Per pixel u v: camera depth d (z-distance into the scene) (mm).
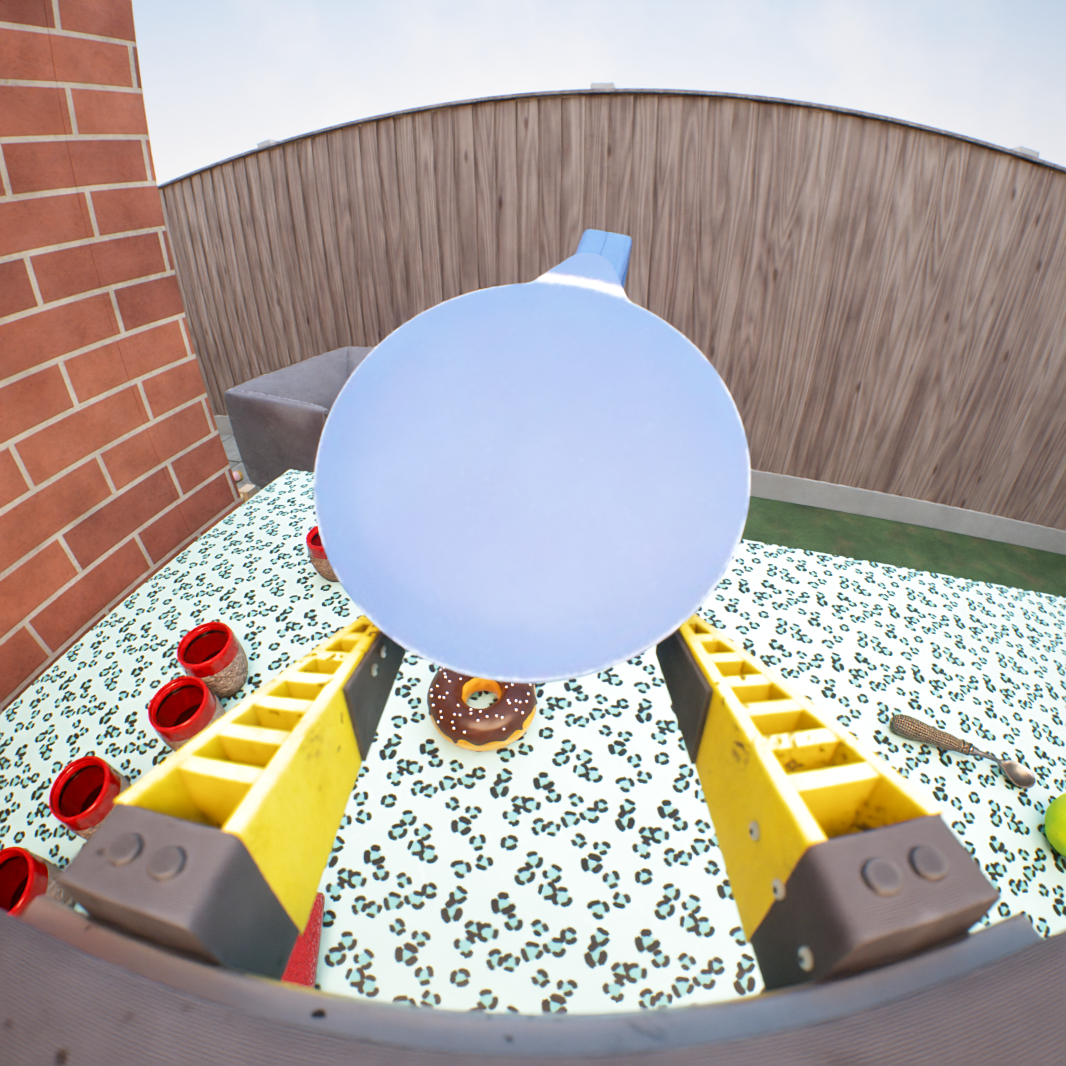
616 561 78
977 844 271
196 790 51
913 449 1875
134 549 638
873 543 1940
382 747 399
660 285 1866
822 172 1389
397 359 95
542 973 248
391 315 2288
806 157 1383
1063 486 1639
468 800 360
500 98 1544
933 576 571
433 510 83
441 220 1949
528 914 283
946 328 1530
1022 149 1031
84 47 328
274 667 471
